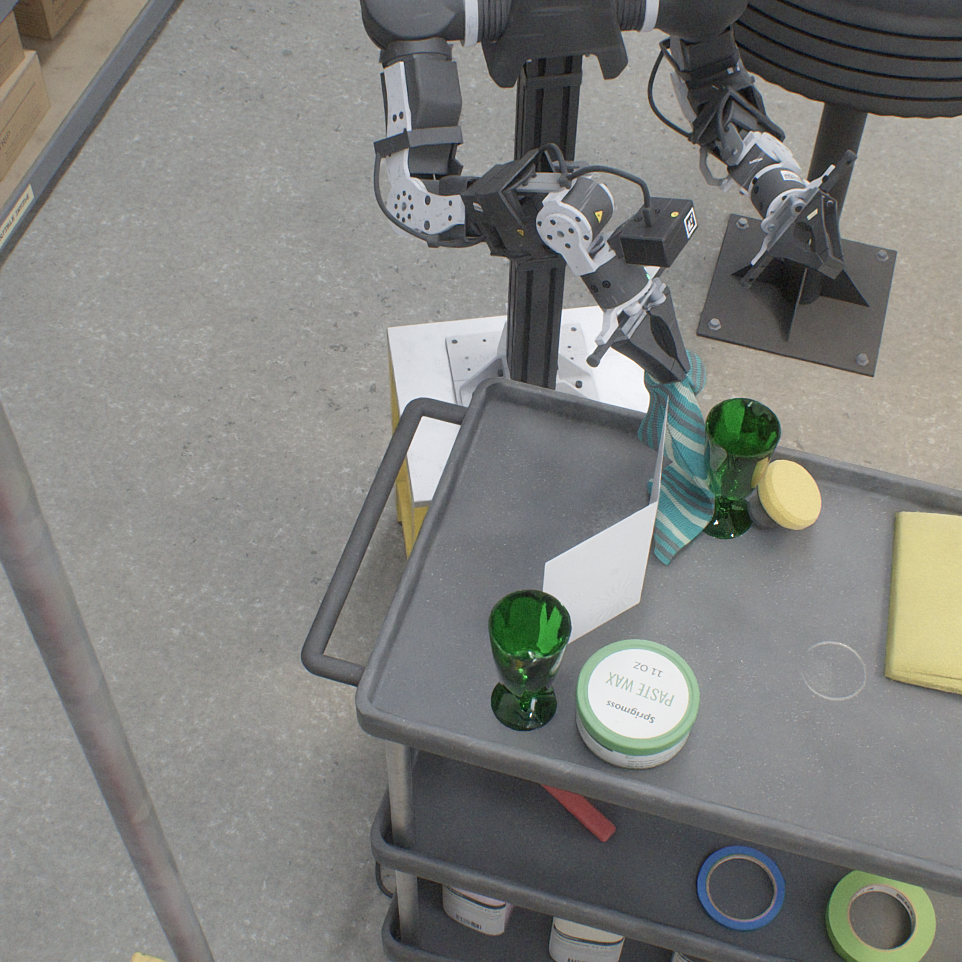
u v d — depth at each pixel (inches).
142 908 87.36
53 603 19.40
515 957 79.28
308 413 109.04
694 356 60.75
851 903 67.74
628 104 129.26
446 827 69.74
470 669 59.84
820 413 109.70
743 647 60.57
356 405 109.53
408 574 60.85
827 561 63.02
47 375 110.81
